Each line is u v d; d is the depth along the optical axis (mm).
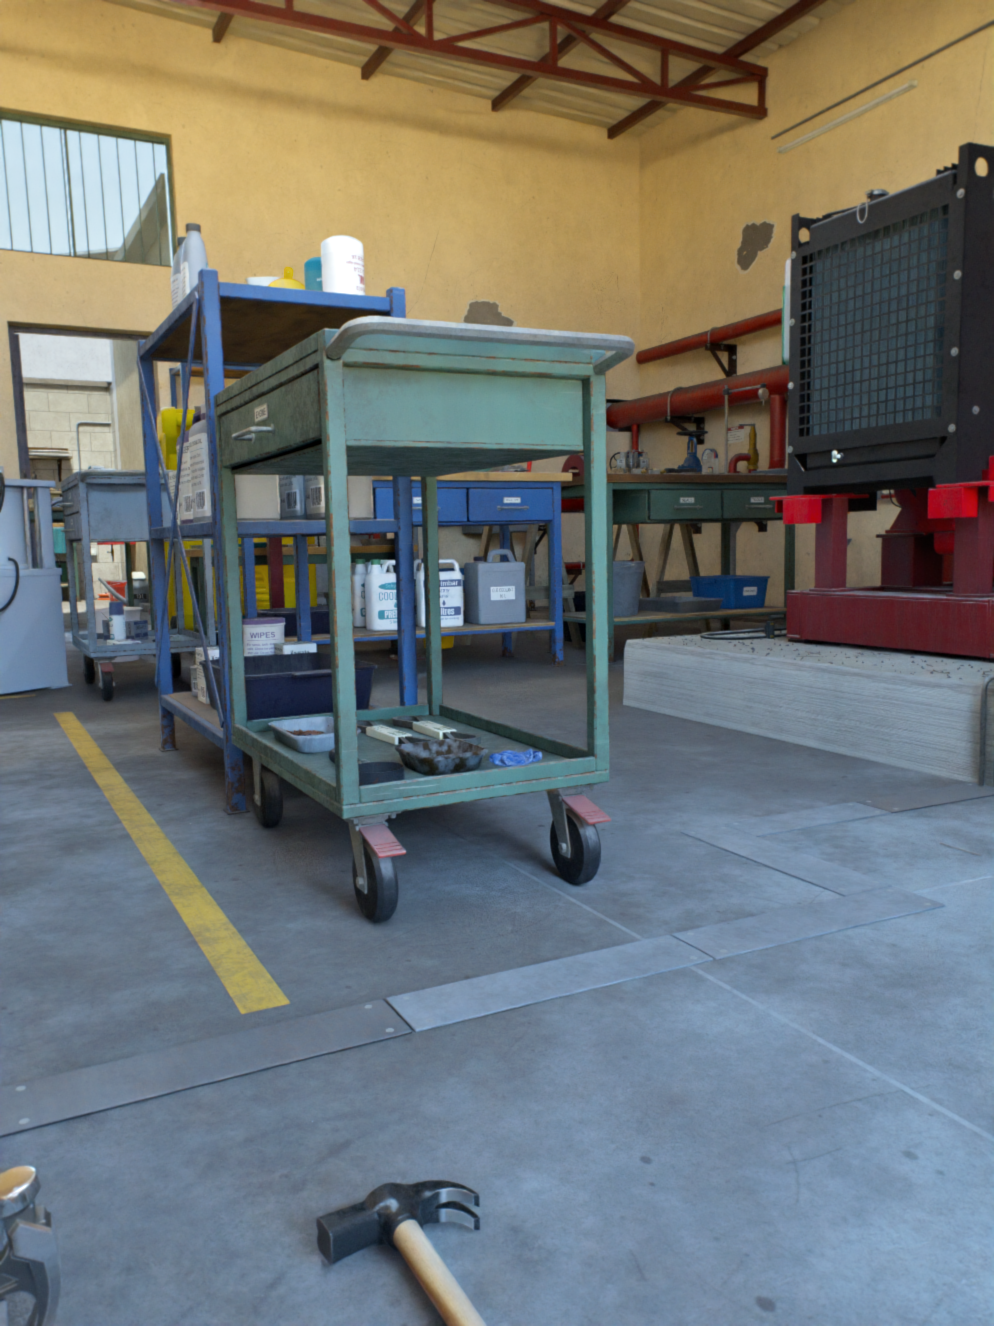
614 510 5195
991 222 2646
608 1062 1160
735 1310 793
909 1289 813
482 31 6858
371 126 8230
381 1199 863
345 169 8168
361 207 8249
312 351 1518
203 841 2066
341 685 1527
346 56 7981
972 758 2403
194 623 5286
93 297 7459
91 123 7403
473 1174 963
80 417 12106
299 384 1591
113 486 3970
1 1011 1331
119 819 2252
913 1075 1124
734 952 1447
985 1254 851
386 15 6581
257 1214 915
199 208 7721
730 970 1397
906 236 2797
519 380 1642
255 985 1381
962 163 2605
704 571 8876
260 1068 1159
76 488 3969
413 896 1714
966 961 1416
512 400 1640
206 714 2610
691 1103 1074
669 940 1494
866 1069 1137
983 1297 805
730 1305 798
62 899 1746
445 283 8610
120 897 1748
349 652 1528
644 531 9607
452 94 8499
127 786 2557
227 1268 850
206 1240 884
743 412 8314
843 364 3014
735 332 7979
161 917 1648
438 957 1461
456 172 8570
